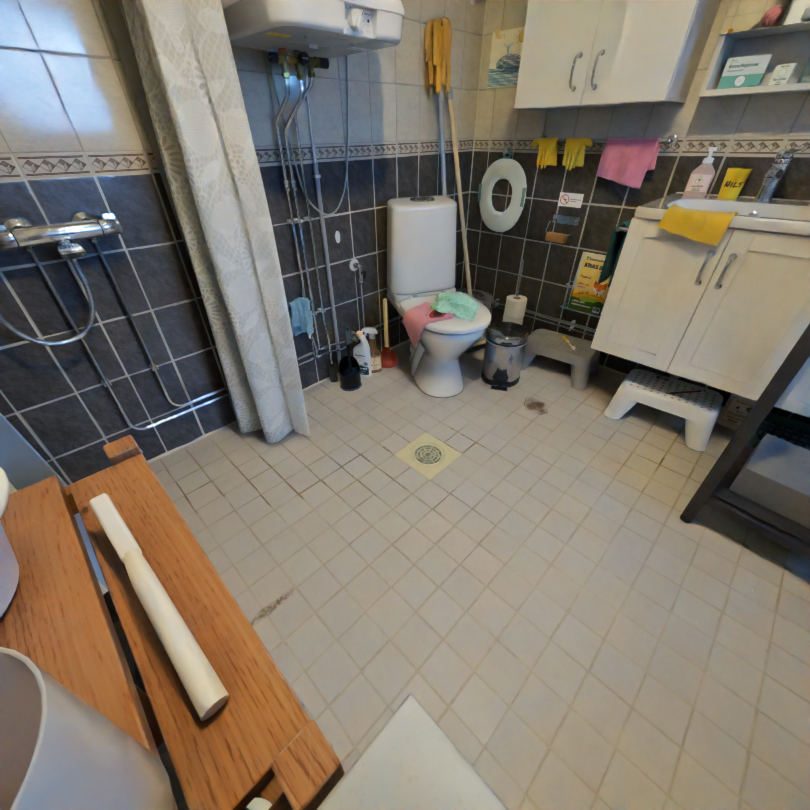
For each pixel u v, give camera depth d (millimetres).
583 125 1736
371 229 1867
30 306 1122
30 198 1037
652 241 1370
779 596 1094
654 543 1232
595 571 1156
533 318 2275
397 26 1115
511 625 1033
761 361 1298
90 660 276
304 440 1656
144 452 1528
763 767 809
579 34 1425
